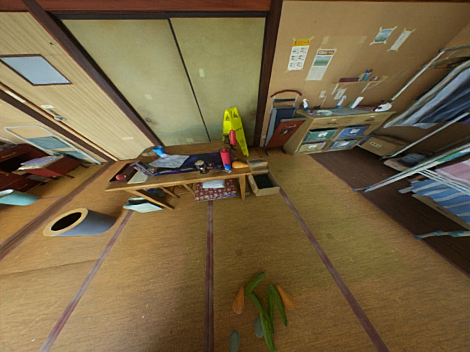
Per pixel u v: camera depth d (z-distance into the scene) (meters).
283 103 1.540
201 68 1.127
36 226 1.086
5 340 0.596
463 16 1.075
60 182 1.586
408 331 0.571
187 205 1.208
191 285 0.730
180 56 1.036
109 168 1.809
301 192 1.285
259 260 0.818
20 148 1.429
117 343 0.576
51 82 1.063
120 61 1.029
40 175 1.491
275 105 1.547
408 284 0.697
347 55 1.199
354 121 1.429
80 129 1.448
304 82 1.358
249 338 0.572
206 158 0.848
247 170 0.720
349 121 1.417
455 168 0.710
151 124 1.561
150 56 1.030
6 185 1.294
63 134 1.458
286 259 0.816
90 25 0.854
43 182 1.559
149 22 0.879
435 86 1.110
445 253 0.808
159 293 0.708
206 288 0.716
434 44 1.226
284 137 1.679
